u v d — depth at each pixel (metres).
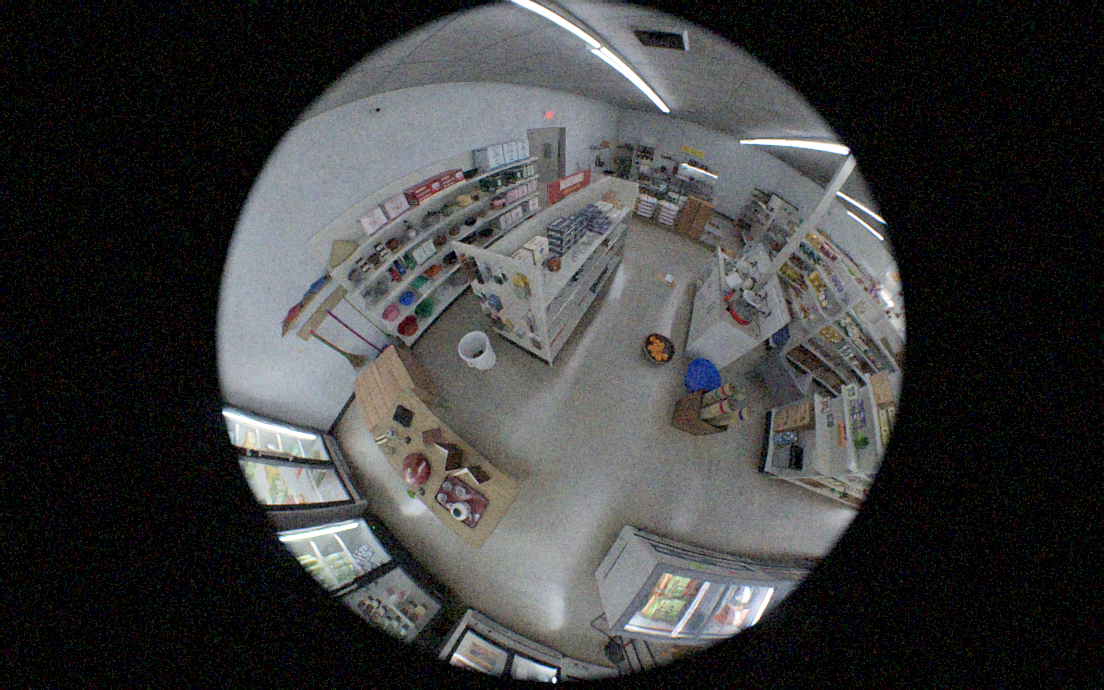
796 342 1.912
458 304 2.912
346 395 1.880
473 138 1.864
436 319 2.721
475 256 1.311
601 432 1.962
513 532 1.397
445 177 1.665
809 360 1.892
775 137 1.221
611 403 2.127
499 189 2.466
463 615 0.718
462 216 2.532
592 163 4.926
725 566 0.696
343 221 1.135
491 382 2.260
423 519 1.358
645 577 0.678
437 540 1.250
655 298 2.955
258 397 0.650
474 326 2.684
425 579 0.859
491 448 1.863
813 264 2.073
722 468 1.617
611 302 2.895
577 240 1.851
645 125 4.378
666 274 3.283
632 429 1.964
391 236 1.740
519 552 1.278
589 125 3.639
